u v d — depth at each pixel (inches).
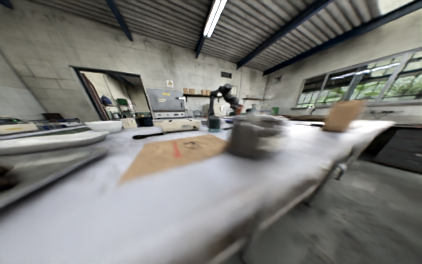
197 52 68.56
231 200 3.57
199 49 65.39
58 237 2.59
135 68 63.61
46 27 45.67
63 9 44.78
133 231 2.69
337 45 64.24
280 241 19.93
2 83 42.32
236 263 17.14
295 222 23.29
